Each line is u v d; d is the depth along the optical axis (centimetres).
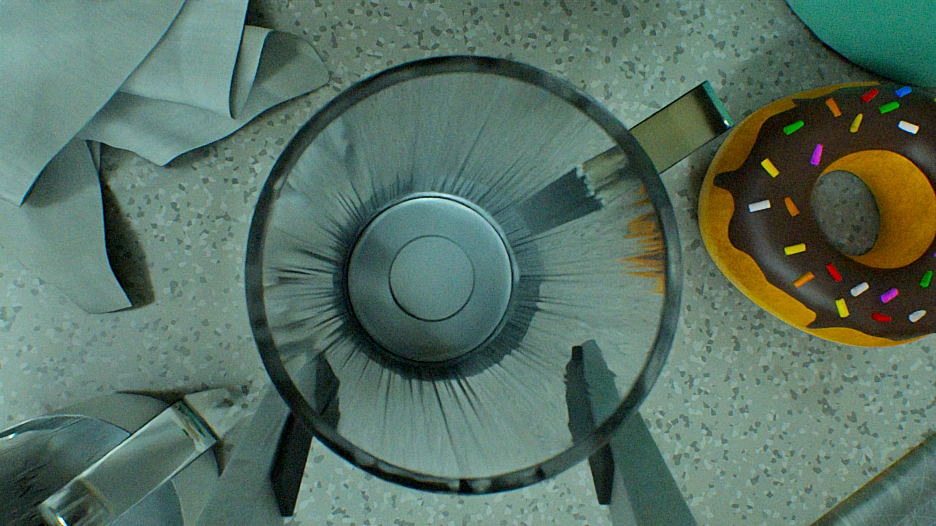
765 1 24.9
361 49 23.4
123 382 22.3
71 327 22.2
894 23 21.3
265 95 22.5
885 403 25.0
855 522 24.4
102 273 21.1
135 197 22.5
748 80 24.8
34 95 20.4
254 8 23.0
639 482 9.8
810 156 21.0
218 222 22.7
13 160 20.1
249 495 9.9
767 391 24.6
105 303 21.5
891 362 25.1
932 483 24.7
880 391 25.0
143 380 22.4
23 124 20.1
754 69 24.8
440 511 23.3
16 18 20.4
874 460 24.9
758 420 24.5
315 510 22.8
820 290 21.0
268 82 22.7
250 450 10.8
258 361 22.8
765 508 24.4
